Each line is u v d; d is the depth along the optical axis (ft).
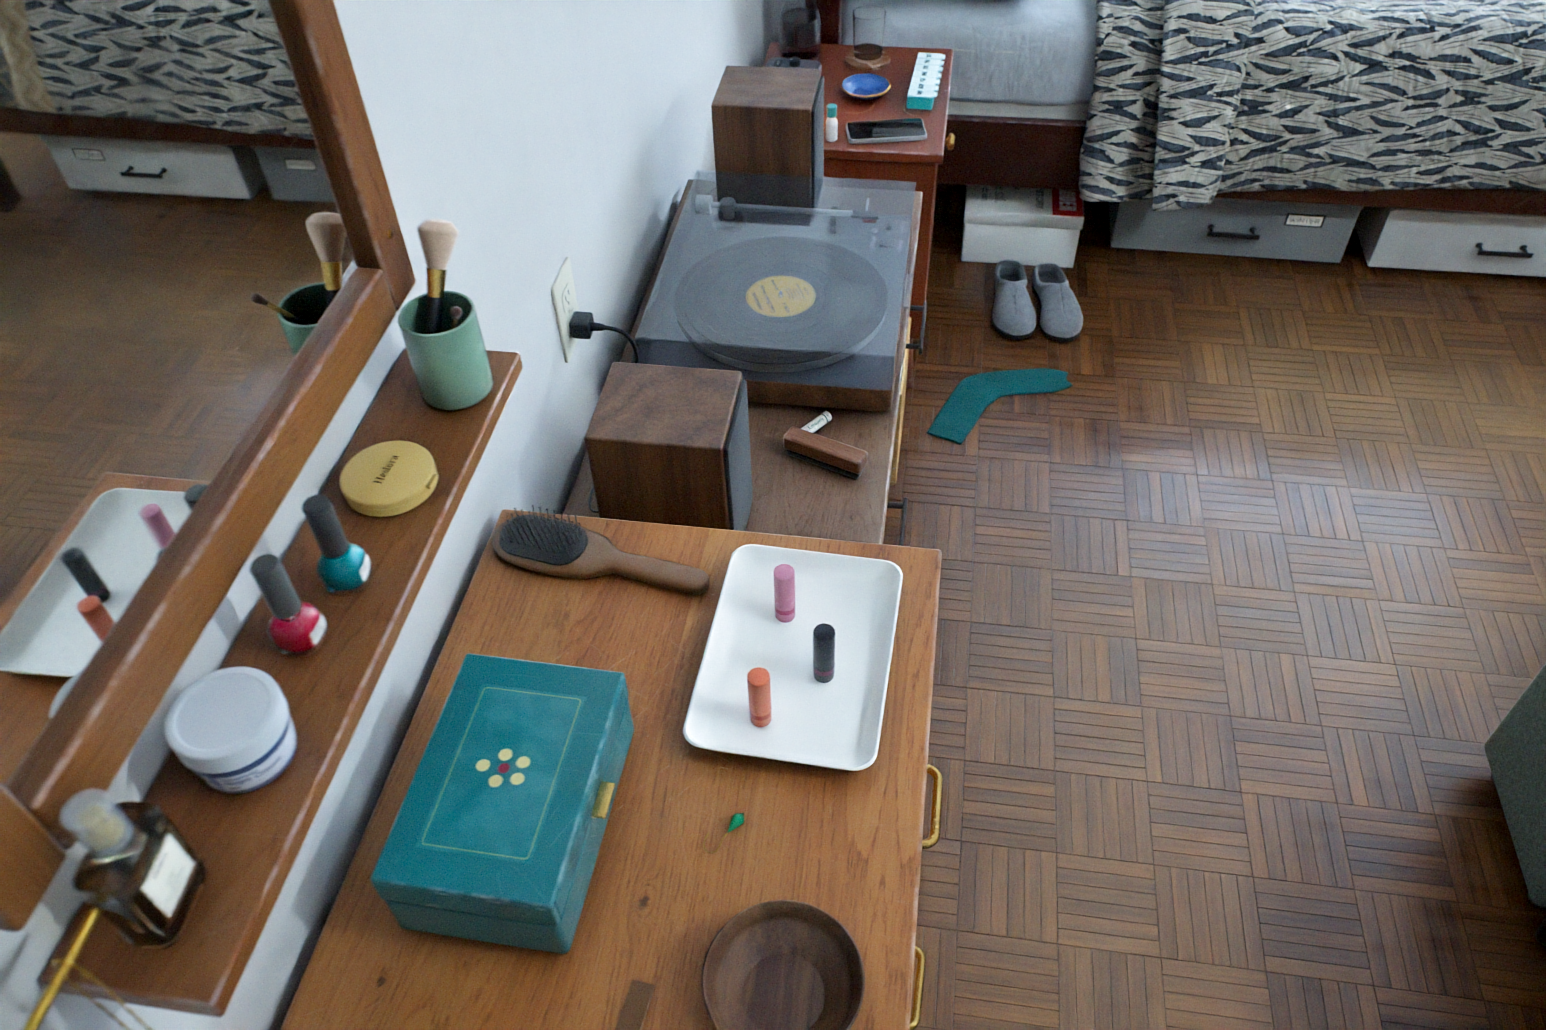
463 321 3.109
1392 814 6.265
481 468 4.000
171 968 2.091
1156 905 5.957
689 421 4.117
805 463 4.947
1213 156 8.384
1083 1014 5.595
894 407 5.175
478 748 3.053
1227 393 8.639
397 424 3.083
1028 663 7.015
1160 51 8.330
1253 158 8.699
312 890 3.082
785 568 3.550
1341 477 8.009
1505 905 5.903
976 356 9.019
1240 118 8.535
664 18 5.916
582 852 2.969
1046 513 7.857
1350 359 8.864
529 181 4.209
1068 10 8.654
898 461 8.245
